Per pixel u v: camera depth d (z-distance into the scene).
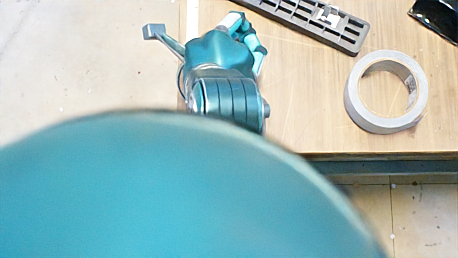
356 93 0.756
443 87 0.797
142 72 1.673
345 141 0.788
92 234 0.078
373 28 0.822
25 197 0.086
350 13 0.829
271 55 0.821
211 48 0.643
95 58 1.690
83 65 1.687
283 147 0.134
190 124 0.112
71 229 0.079
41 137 0.104
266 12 0.816
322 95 0.804
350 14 0.829
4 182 0.090
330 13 0.820
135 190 0.086
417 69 0.759
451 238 1.521
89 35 1.708
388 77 0.805
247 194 0.092
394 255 1.520
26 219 0.081
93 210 0.082
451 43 0.811
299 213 0.095
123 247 0.077
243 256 0.081
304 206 0.098
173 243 0.079
